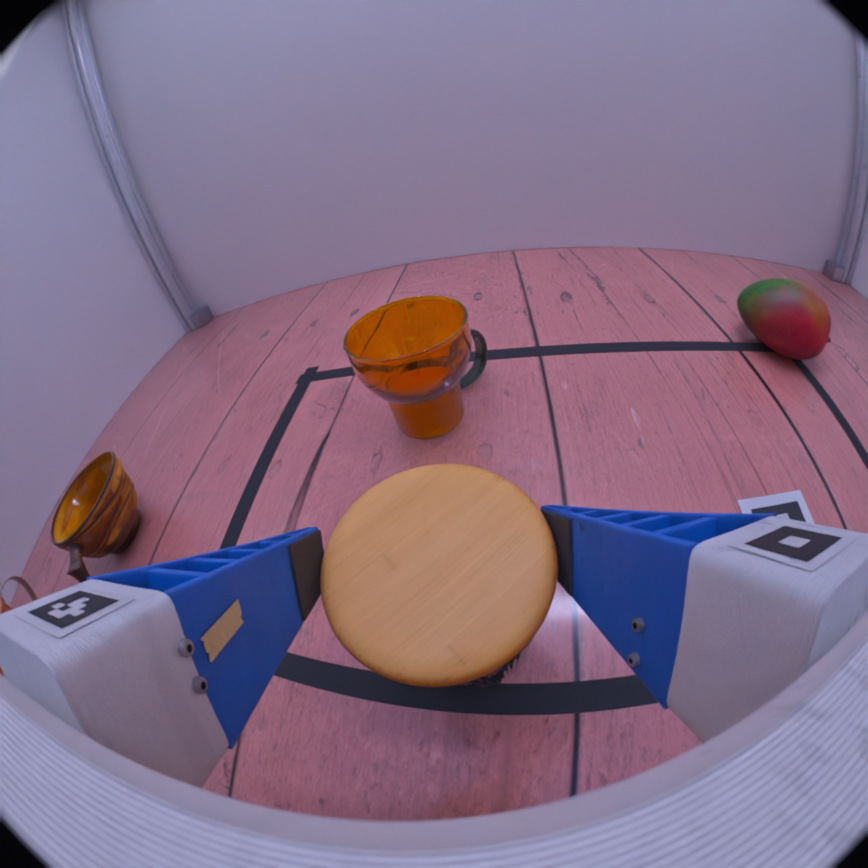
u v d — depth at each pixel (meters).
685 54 0.212
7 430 0.253
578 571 0.077
